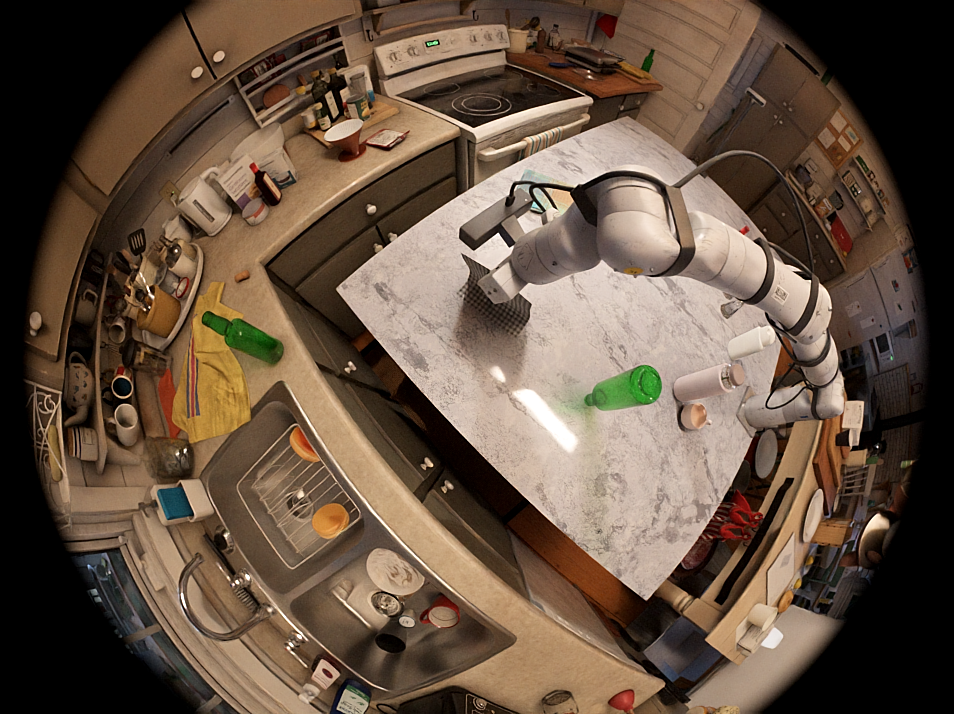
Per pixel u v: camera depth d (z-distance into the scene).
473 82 0.857
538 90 0.848
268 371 0.528
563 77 0.859
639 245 0.180
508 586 0.448
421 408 1.405
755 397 0.522
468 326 0.605
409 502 0.473
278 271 0.715
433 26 0.661
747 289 0.189
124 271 0.365
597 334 0.605
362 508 0.462
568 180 0.734
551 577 0.921
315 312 1.031
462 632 0.483
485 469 1.333
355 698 0.256
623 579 0.458
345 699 0.239
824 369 0.210
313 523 0.528
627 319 0.617
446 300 0.619
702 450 0.535
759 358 0.600
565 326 0.608
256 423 0.513
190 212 0.497
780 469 0.637
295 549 0.575
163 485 0.328
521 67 0.944
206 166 0.564
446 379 0.575
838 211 0.763
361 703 0.249
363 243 0.928
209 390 0.504
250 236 0.630
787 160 0.933
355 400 0.716
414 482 0.621
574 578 1.173
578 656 0.365
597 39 1.032
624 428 0.552
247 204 0.609
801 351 0.246
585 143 0.800
